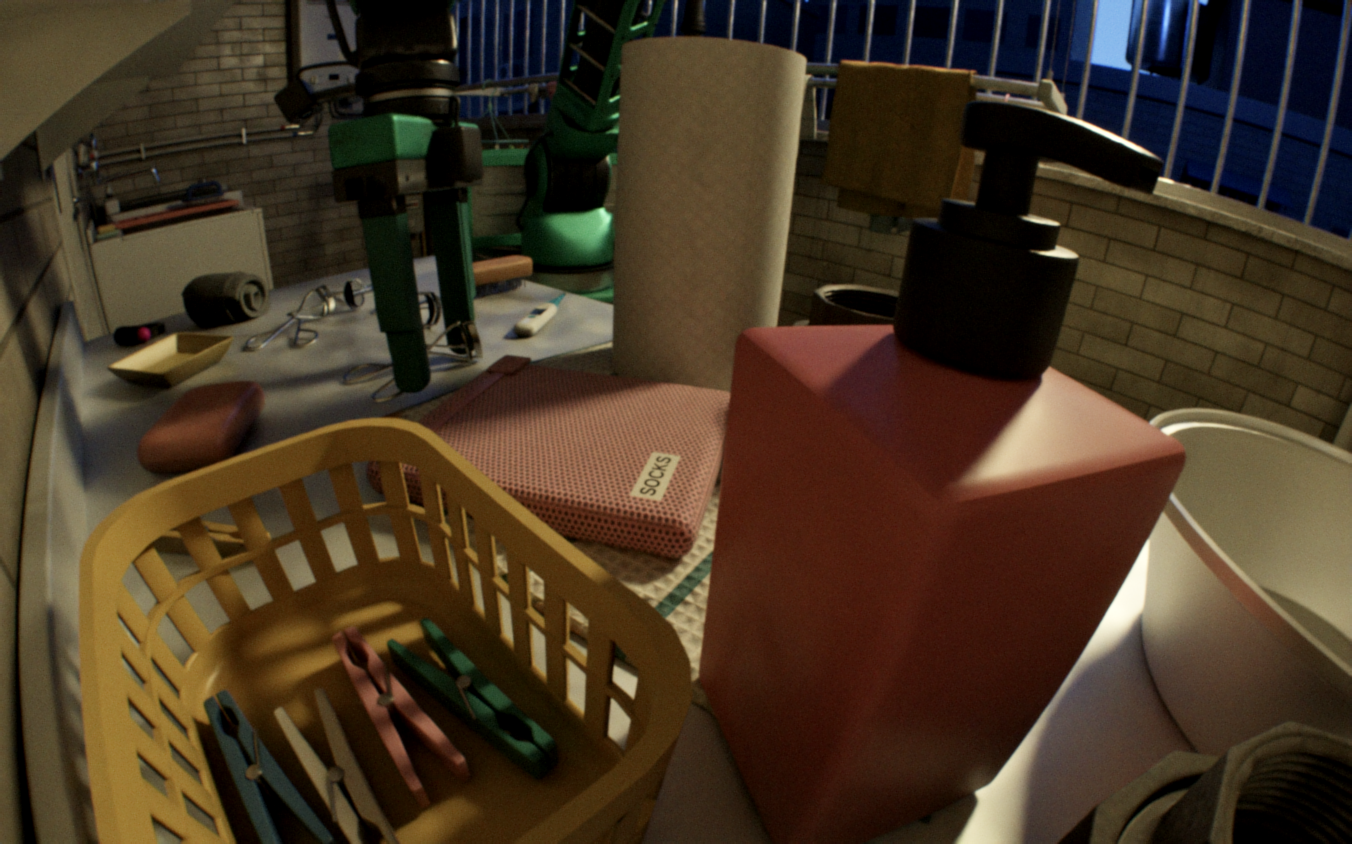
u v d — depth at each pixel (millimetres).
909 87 1015
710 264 363
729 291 374
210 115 2083
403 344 359
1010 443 90
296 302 593
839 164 1169
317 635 197
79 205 1093
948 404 97
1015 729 136
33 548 147
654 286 377
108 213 1544
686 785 165
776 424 122
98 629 102
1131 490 94
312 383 401
